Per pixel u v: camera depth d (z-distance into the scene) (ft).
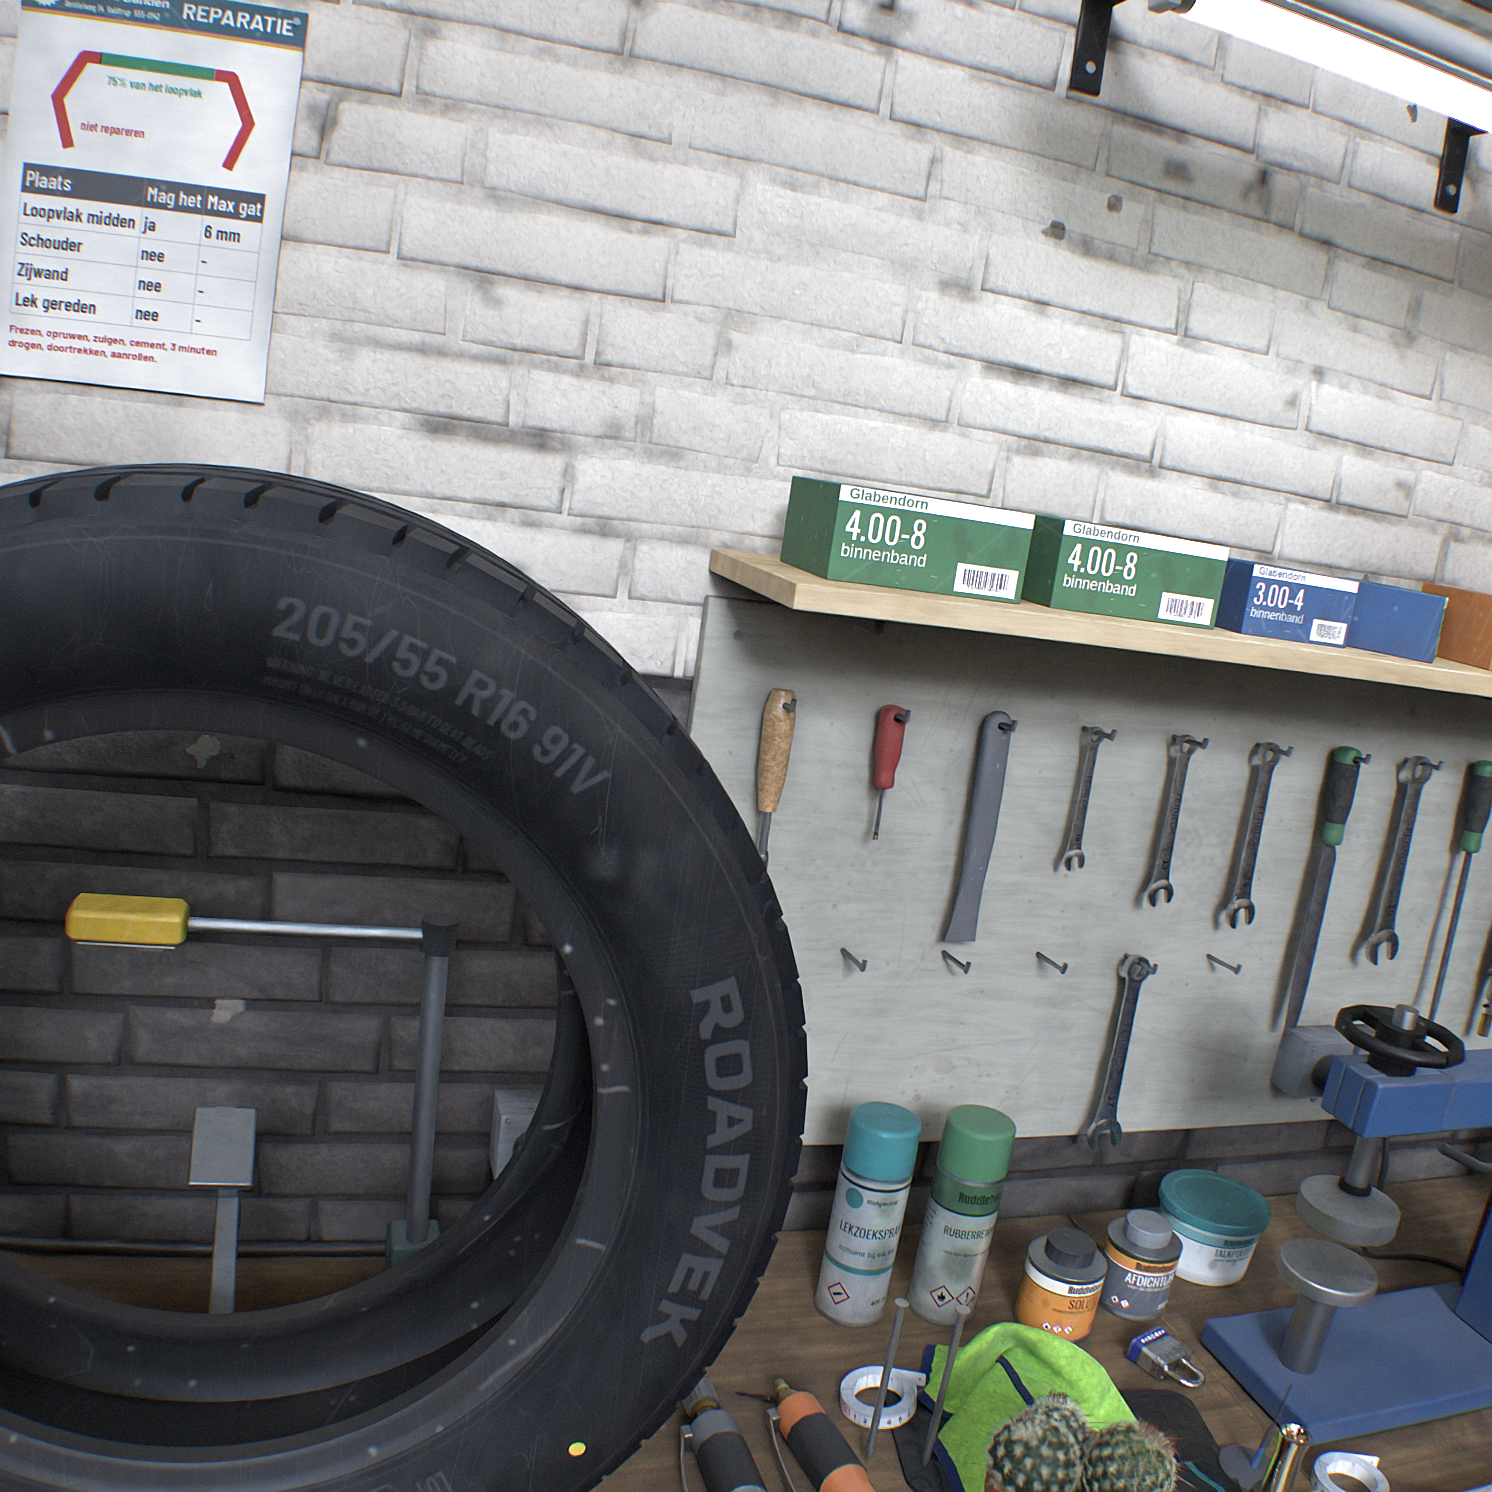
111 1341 2.610
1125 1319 4.048
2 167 2.956
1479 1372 3.760
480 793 1.994
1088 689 4.131
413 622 1.834
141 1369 2.651
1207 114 3.844
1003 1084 4.409
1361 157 4.033
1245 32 2.898
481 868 3.762
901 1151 3.733
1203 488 4.160
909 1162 3.766
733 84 3.435
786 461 3.731
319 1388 2.762
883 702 3.934
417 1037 3.824
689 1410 3.296
